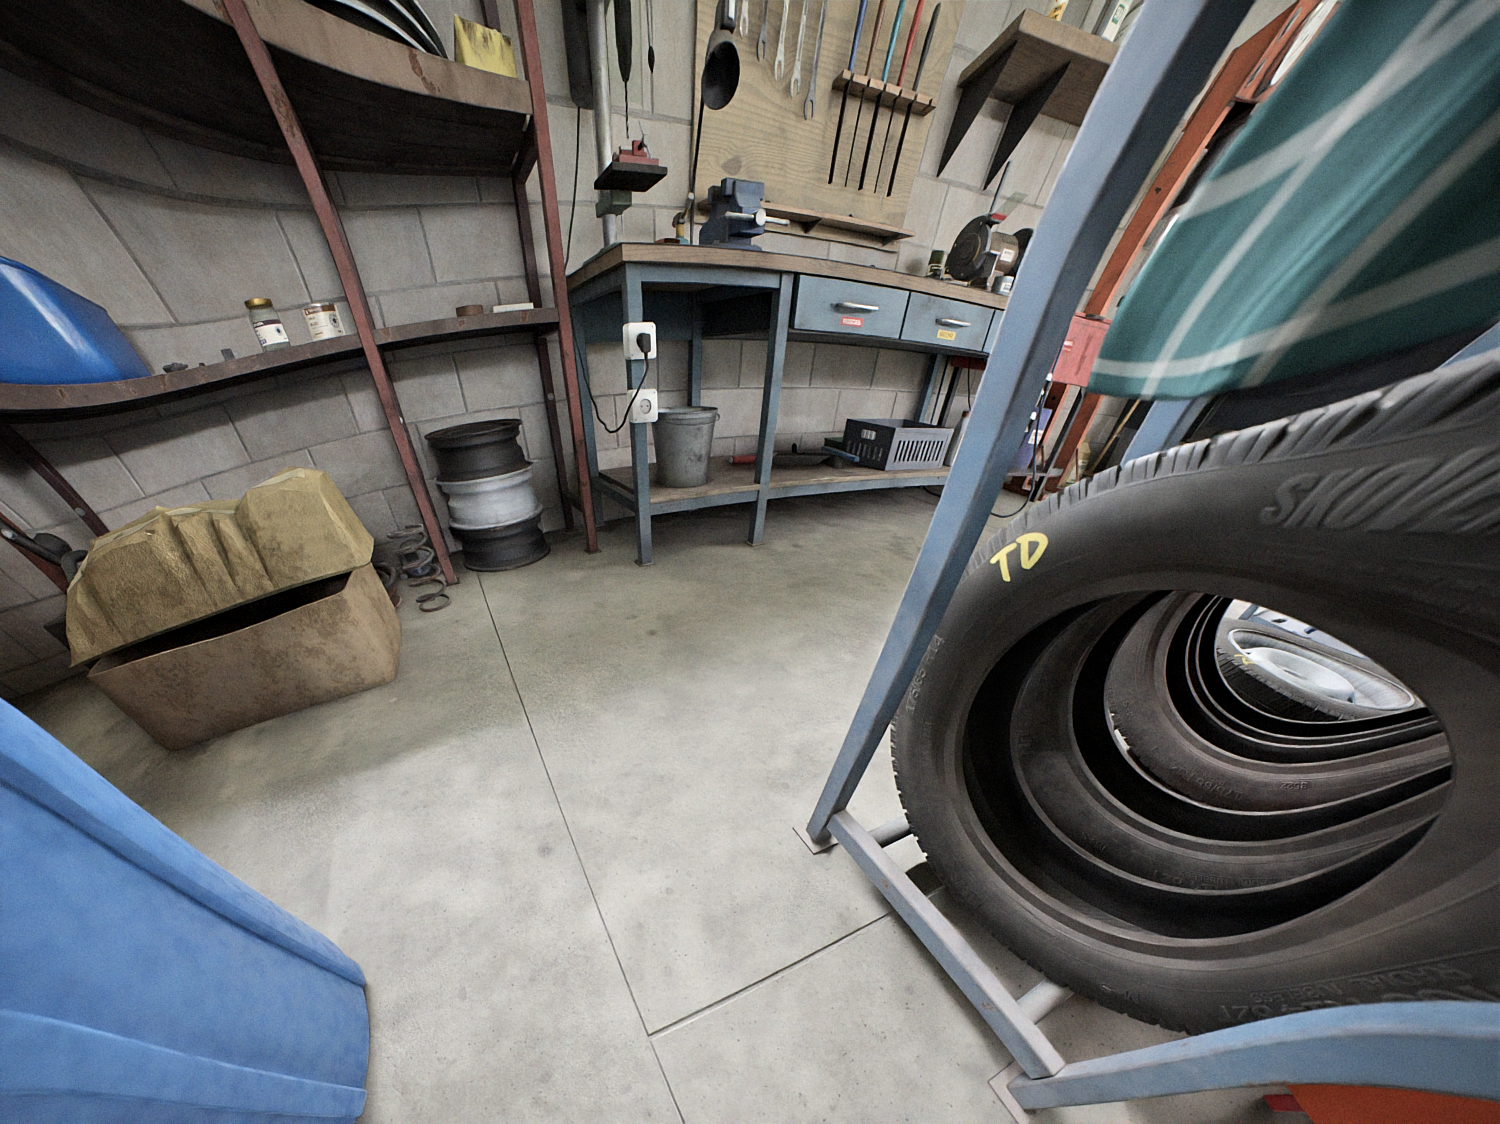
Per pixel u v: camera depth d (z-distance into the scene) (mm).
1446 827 184
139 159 769
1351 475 170
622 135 976
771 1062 513
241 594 871
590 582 1455
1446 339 1611
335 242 759
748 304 1205
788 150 1097
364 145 798
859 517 1912
